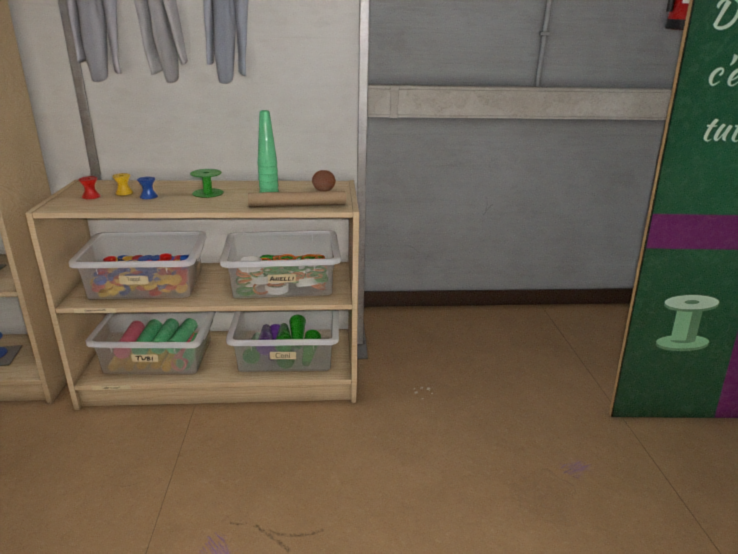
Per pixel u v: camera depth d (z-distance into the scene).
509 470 1.740
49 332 1.969
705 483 1.709
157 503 1.597
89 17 1.695
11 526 1.517
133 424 1.895
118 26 1.806
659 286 1.811
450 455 1.794
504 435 1.884
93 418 1.918
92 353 2.067
